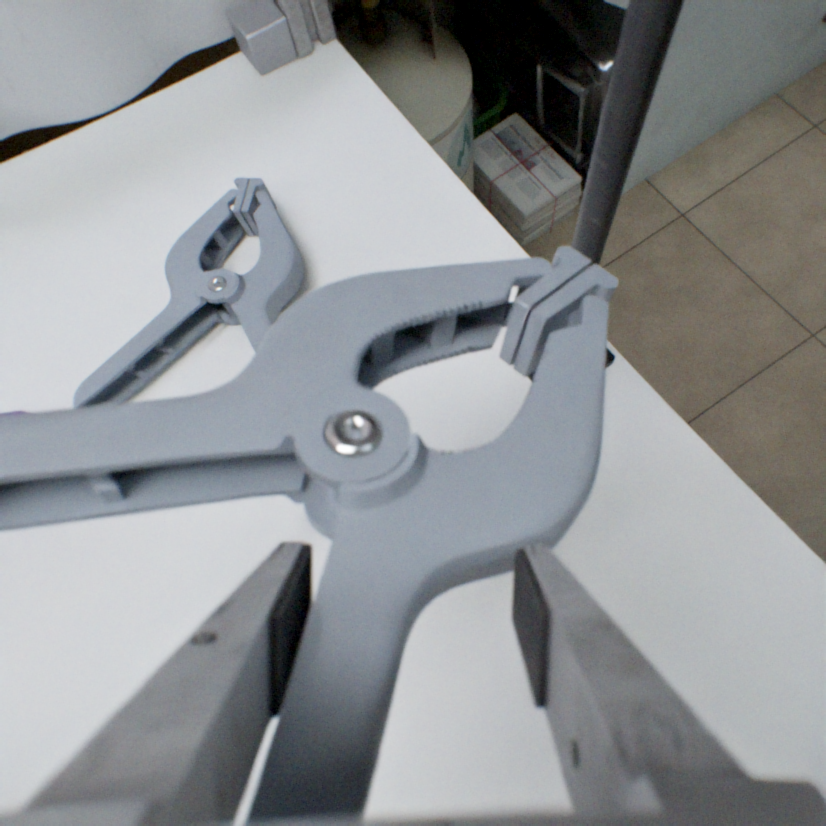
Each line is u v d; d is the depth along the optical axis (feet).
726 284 4.571
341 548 0.438
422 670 1.283
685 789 0.231
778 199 4.822
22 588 1.366
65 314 1.607
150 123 1.827
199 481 0.527
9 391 1.533
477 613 1.320
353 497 0.449
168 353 1.520
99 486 0.491
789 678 1.269
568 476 0.503
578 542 1.370
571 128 4.678
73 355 1.565
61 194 1.741
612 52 3.757
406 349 0.650
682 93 4.271
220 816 0.295
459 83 3.474
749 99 4.972
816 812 0.226
